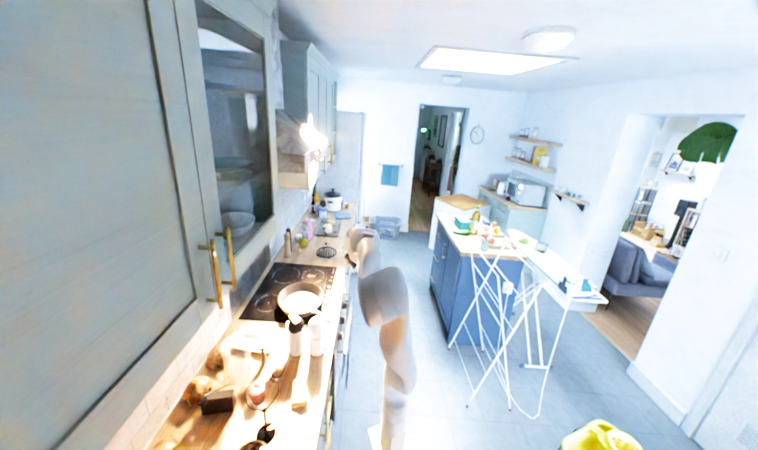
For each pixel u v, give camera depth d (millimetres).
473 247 2510
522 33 1586
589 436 1642
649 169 6027
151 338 527
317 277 1864
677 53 1721
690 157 2623
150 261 515
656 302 3738
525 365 2556
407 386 792
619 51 1783
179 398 1053
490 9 1289
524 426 2064
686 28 1317
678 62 1925
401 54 2427
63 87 355
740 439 1811
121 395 459
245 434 936
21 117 314
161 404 962
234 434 933
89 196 396
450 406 2163
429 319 3070
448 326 2713
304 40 2213
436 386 2314
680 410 2145
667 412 2234
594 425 1624
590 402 2289
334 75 2731
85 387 404
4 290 307
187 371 1099
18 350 323
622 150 2835
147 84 487
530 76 2980
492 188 4790
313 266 1988
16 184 313
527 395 2303
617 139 2831
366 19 1578
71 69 364
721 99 2004
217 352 1181
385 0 1288
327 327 1455
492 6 1254
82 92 379
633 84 2688
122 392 460
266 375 1171
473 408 2162
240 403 1054
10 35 301
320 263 2045
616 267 3337
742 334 1821
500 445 1930
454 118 6911
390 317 528
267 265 1947
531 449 1922
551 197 3800
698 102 2145
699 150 2579
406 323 579
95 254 409
